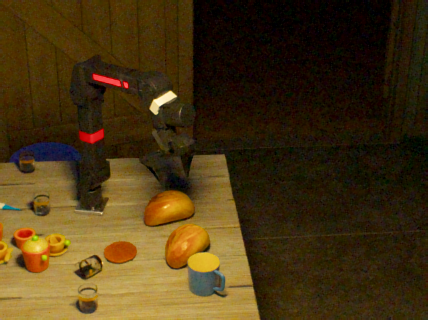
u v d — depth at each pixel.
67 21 3.963
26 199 2.712
